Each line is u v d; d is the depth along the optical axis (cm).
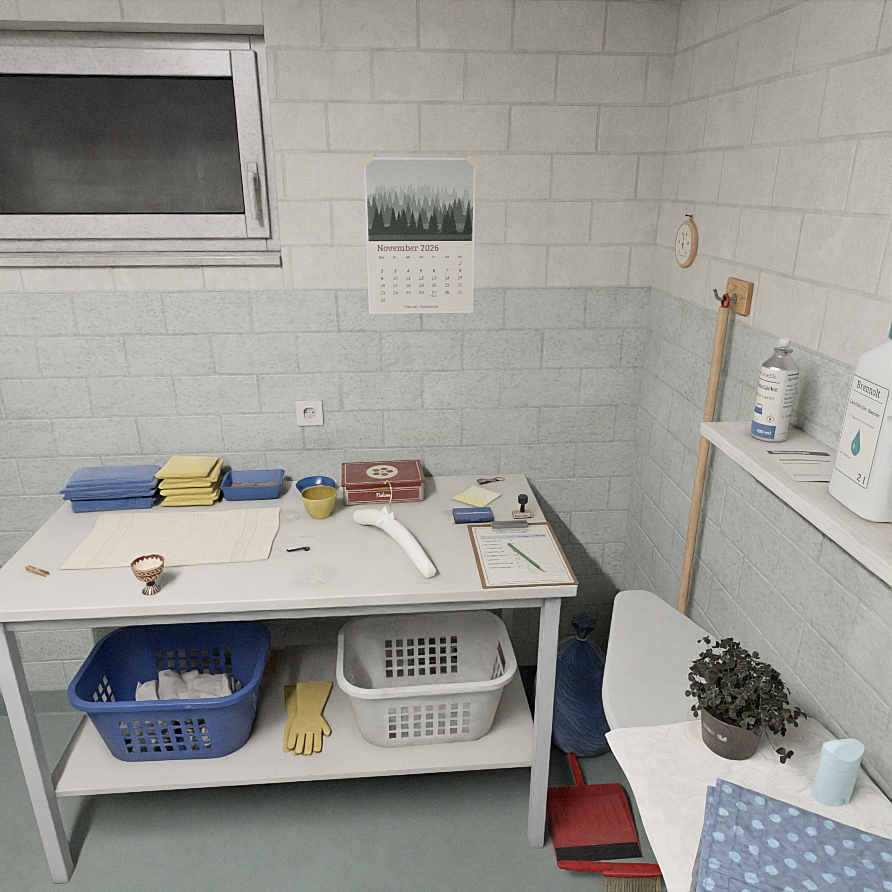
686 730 122.9
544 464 231.3
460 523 196.1
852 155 120.5
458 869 193.8
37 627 162.8
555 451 230.0
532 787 193.1
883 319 114.1
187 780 187.2
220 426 217.7
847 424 103.9
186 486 203.4
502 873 192.7
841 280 124.3
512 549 181.9
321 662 232.9
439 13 183.4
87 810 211.6
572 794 215.6
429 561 169.5
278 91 186.8
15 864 195.0
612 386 223.8
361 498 206.2
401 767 191.6
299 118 189.3
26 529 224.2
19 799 215.2
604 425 228.2
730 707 110.7
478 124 193.6
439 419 222.8
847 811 107.3
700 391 181.5
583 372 221.3
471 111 192.3
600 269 210.4
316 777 189.5
